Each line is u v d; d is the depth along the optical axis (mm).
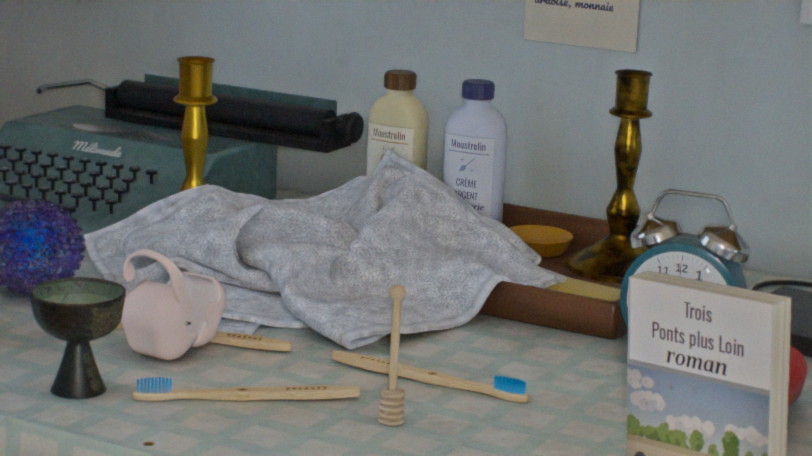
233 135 2019
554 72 1960
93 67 2253
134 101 2084
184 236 1684
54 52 2277
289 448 1341
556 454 1353
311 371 1509
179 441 1345
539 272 1718
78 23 2250
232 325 1605
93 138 2013
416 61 2037
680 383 1185
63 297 1452
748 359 1145
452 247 1730
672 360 1186
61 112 2127
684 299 1171
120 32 2222
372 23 2053
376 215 1713
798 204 1861
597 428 1409
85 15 2242
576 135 1963
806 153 1846
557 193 1988
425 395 1464
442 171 2050
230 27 2145
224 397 1432
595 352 1589
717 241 1509
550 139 1978
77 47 2258
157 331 1491
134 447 1330
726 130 1881
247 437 1359
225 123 2052
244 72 2149
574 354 1581
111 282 1447
